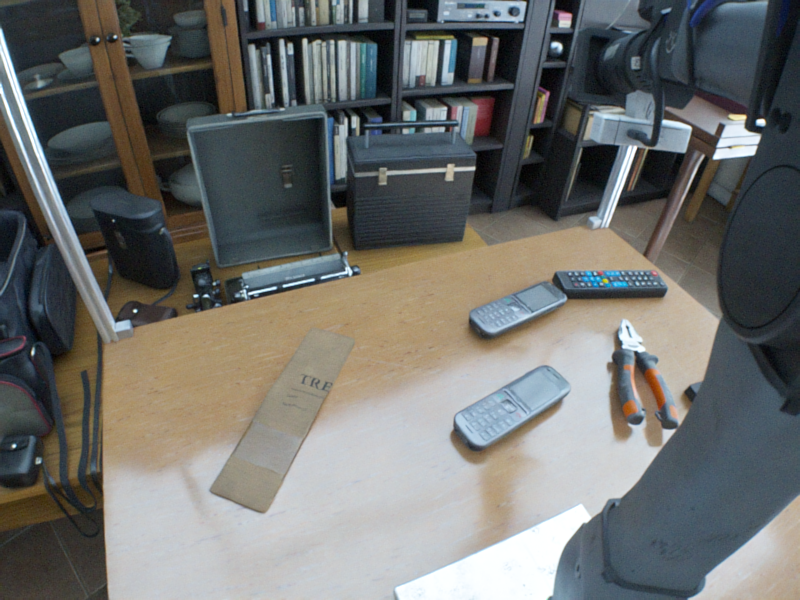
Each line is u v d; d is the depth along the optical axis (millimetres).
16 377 853
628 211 2637
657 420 550
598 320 679
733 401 159
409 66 1897
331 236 1390
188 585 399
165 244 1199
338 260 1167
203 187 1251
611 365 615
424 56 1888
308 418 534
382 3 1670
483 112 2246
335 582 410
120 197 1176
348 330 649
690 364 619
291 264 1136
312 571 417
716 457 170
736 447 159
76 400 988
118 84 1407
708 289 2133
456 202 1380
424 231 1428
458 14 1775
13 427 865
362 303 690
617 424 546
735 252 154
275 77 1858
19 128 412
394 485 485
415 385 583
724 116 983
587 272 728
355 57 1778
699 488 180
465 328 659
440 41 1914
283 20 1593
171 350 610
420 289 717
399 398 568
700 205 2755
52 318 1002
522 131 2259
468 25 1817
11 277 926
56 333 998
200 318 656
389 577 415
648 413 558
